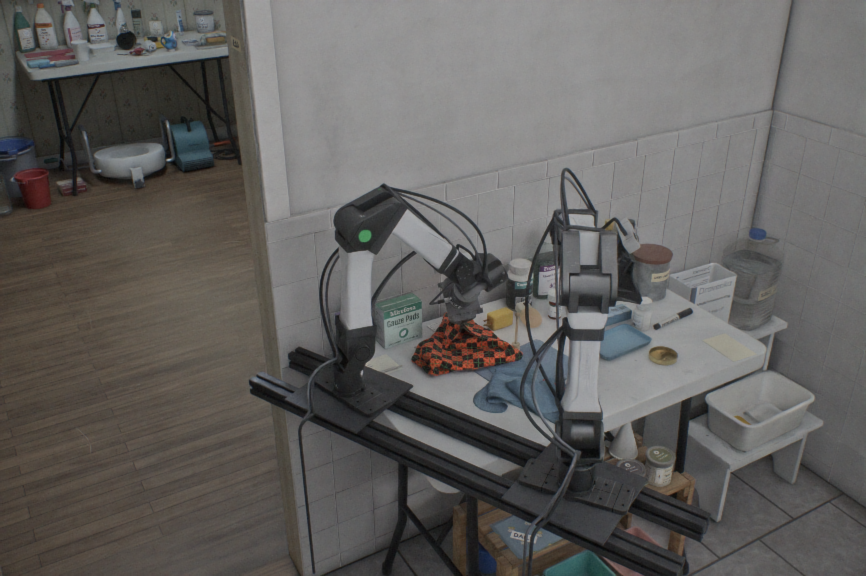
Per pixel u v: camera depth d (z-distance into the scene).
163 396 3.139
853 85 2.289
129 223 4.543
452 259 1.725
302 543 2.283
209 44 4.951
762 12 2.340
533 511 1.478
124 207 4.739
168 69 5.427
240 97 1.762
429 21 1.839
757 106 2.491
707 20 2.249
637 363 1.968
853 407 2.533
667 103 2.302
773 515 2.559
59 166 5.252
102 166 4.979
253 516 2.581
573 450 1.467
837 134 2.356
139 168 4.965
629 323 2.127
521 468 2.622
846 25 2.264
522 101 2.053
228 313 3.677
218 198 4.840
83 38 5.103
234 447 2.873
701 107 2.374
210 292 3.847
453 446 1.710
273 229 1.847
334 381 1.774
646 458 2.085
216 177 5.137
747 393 2.598
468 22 1.888
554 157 2.175
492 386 1.860
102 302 3.777
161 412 3.052
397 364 1.975
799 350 2.659
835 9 2.281
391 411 1.816
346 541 2.366
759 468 2.748
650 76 2.229
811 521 2.536
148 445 2.887
